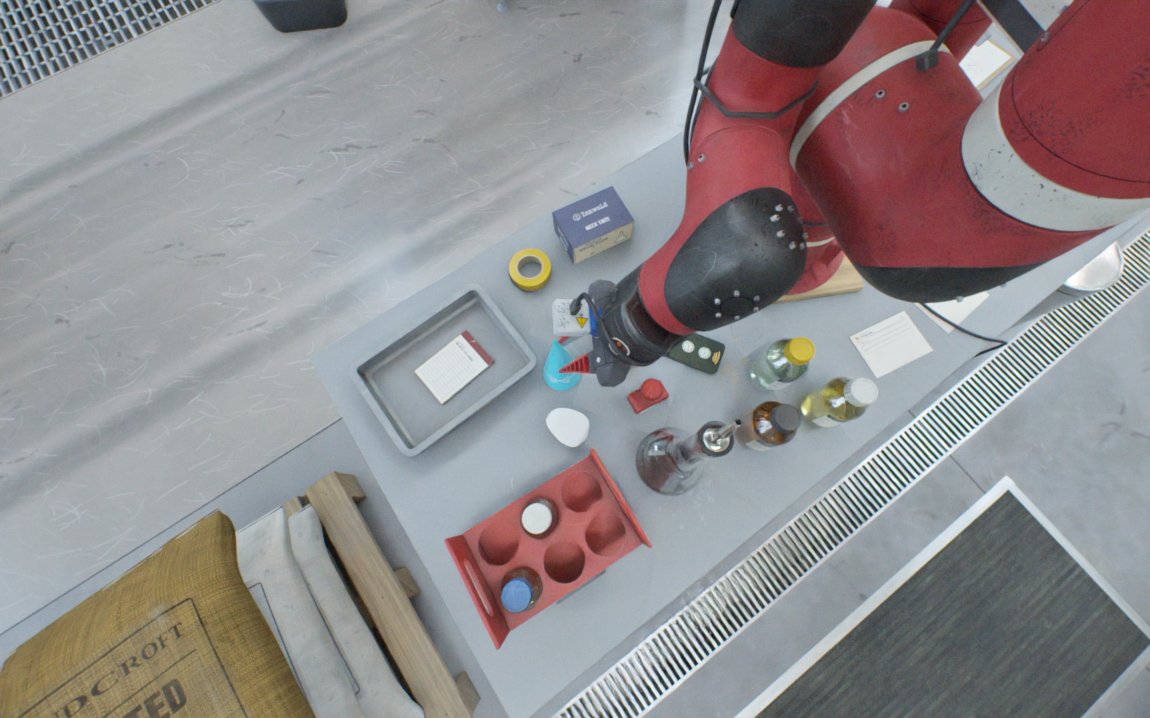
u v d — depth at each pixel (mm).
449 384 675
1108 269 1261
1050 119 221
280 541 1076
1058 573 1390
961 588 1379
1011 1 324
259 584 999
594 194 723
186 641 806
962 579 1387
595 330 475
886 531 1430
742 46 324
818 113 381
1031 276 733
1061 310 1644
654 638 1445
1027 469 1483
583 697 1306
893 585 1383
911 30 354
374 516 1450
